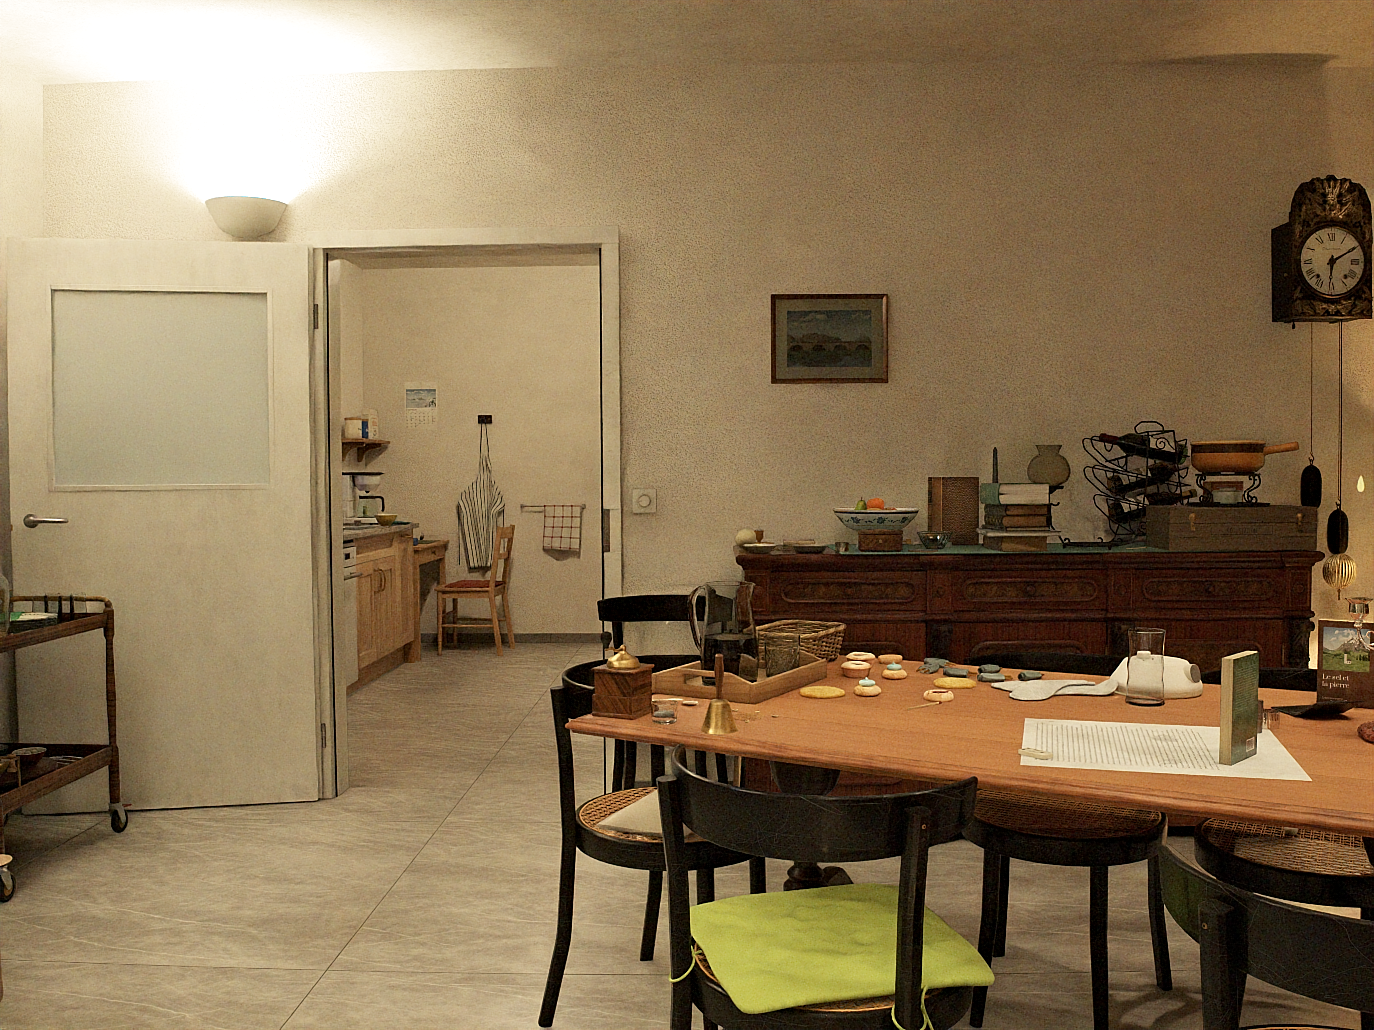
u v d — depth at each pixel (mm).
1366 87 4026
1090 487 4099
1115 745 1802
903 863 1508
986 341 4089
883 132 4072
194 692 4027
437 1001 2548
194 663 4024
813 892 1917
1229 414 4078
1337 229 3890
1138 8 3551
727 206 4093
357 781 4427
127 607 3968
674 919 1672
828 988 1555
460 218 4116
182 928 2949
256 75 4112
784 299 4085
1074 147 4058
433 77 4100
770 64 4072
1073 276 4074
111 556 3951
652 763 2703
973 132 4064
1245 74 4034
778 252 4095
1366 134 4032
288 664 4097
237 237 4136
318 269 4119
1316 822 1425
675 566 4142
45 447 3891
